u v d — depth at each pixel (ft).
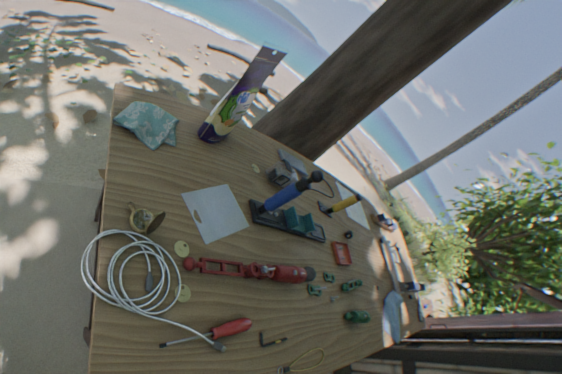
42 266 3.598
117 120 1.351
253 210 1.333
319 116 2.746
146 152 1.360
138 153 1.344
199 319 1.058
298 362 1.067
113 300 1.020
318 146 3.194
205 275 1.145
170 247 1.161
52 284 3.533
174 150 1.419
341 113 2.379
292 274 1.131
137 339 0.978
